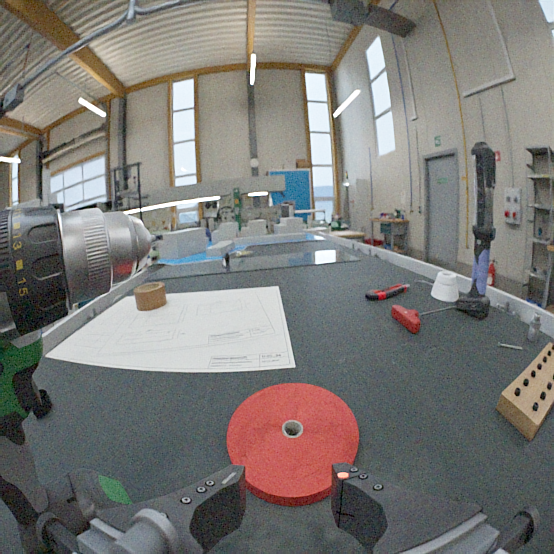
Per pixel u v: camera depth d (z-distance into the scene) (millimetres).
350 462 171
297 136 8169
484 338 306
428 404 225
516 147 1655
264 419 235
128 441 212
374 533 58
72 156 7324
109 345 426
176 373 348
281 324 497
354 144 7143
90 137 7295
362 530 66
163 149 7821
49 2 1791
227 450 215
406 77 3822
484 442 140
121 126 7159
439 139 3354
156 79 7071
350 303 570
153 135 7664
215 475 98
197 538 62
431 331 381
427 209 4139
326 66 7516
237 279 883
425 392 245
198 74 7276
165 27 4689
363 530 65
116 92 6393
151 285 693
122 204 6244
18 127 5018
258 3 4514
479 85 2005
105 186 7643
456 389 228
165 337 465
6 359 59
